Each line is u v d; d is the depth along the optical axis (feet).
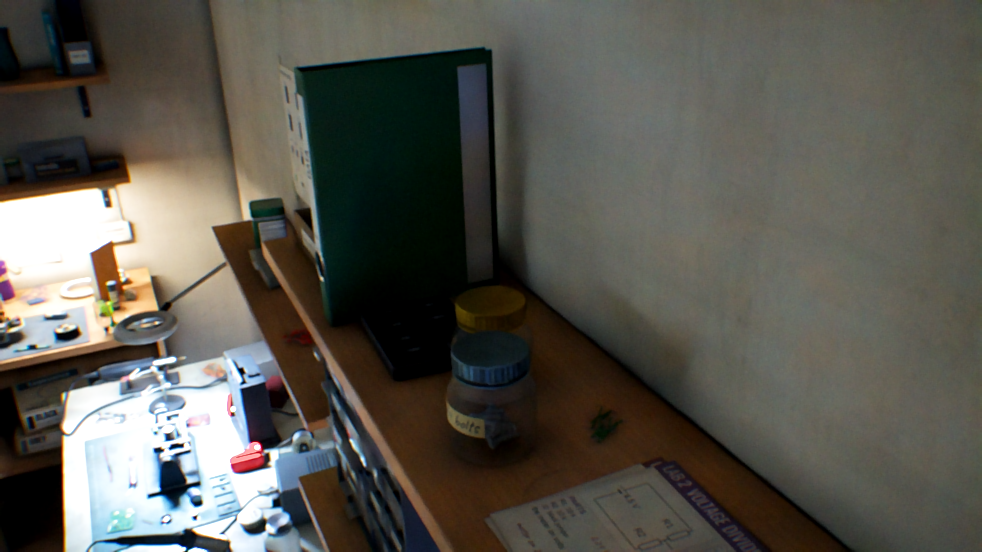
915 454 1.616
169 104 9.244
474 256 3.003
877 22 1.502
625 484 2.029
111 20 8.726
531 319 2.839
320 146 2.602
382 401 2.409
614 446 2.181
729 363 2.086
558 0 2.483
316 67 2.601
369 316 2.821
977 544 1.527
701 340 2.173
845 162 1.631
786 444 1.951
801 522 1.900
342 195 2.691
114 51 8.838
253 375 6.520
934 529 1.609
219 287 10.204
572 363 2.569
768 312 1.918
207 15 9.086
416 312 2.837
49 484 9.868
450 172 2.845
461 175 2.868
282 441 6.727
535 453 2.165
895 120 1.509
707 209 2.045
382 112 2.659
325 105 2.565
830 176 1.672
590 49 2.378
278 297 5.870
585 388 2.438
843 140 1.625
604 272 2.554
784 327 1.880
